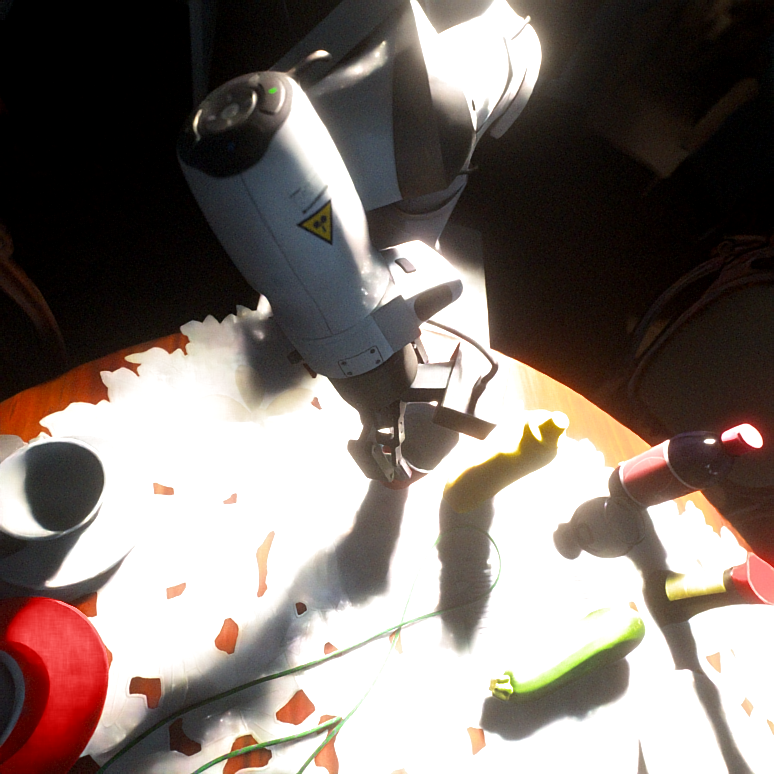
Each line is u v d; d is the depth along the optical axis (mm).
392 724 449
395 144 299
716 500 1751
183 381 560
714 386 911
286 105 230
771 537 1737
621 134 2571
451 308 837
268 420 566
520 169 2502
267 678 436
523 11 2393
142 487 473
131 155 1776
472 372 377
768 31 2396
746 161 2799
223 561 477
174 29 2248
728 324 859
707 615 602
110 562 432
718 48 2501
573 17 2510
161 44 2162
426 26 295
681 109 2389
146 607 440
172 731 402
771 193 2316
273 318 639
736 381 886
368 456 395
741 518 987
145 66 2054
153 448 512
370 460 400
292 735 421
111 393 529
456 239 935
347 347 321
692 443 539
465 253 921
